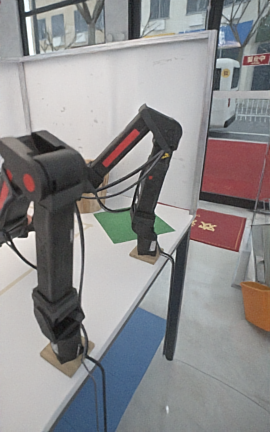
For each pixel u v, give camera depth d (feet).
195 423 3.692
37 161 1.128
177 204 3.652
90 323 1.964
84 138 4.227
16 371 1.645
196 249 7.493
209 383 4.140
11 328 1.955
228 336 4.890
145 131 2.147
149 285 2.520
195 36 2.764
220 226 8.535
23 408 1.444
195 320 5.288
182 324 5.221
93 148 4.189
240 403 3.907
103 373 1.608
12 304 2.175
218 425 3.687
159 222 3.281
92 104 3.933
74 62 3.877
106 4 9.665
